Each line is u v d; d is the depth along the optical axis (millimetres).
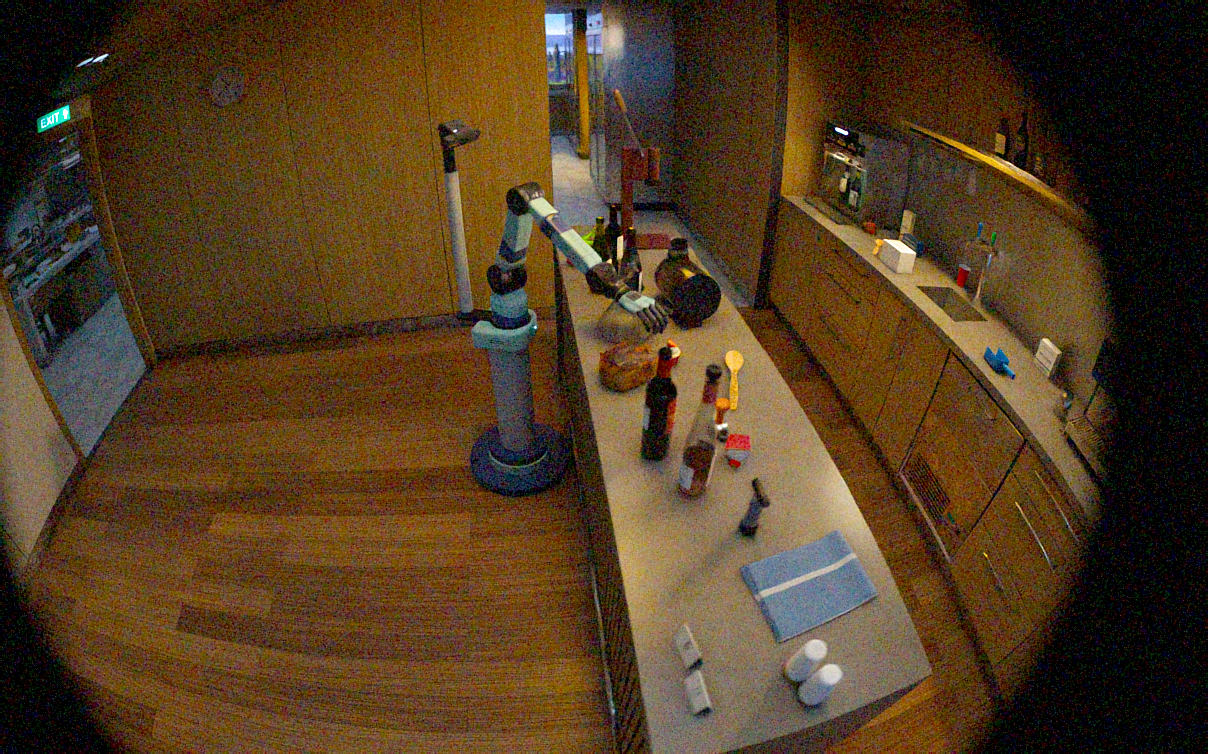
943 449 1793
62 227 6723
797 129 2903
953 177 2055
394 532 2252
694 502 1172
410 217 3168
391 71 2592
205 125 2573
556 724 1526
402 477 2530
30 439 1924
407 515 2333
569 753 1430
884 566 951
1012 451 1330
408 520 2309
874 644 802
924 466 1955
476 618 1899
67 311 4315
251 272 3261
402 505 2383
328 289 3409
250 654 1679
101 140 2399
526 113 2831
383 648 1775
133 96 2285
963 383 1646
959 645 1451
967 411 1623
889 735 1242
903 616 836
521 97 2769
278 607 1889
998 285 1863
